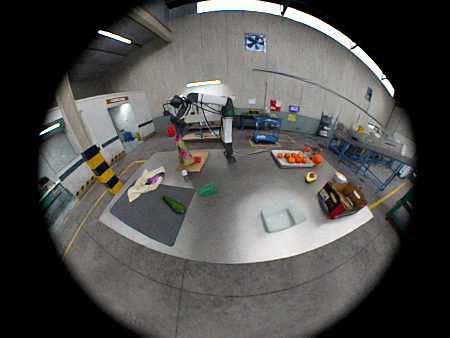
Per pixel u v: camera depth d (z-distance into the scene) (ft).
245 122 15.849
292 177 2.018
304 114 13.709
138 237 0.998
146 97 12.033
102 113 5.473
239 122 15.897
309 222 1.173
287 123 15.298
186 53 8.207
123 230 1.013
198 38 6.697
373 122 9.437
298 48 6.443
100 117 5.370
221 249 1.021
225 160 2.610
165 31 4.440
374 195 3.369
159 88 11.426
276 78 10.589
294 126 15.490
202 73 10.634
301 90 11.081
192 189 1.817
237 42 7.332
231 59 9.237
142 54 6.635
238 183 1.938
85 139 2.415
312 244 0.902
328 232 0.960
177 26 4.682
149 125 14.532
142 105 11.728
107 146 7.143
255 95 12.781
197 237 1.137
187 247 1.017
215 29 5.811
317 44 4.845
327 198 1.315
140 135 12.938
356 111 10.002
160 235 1.090
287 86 11.136
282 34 5.427
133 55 6.183
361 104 8.478
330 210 1.188
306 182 1.866
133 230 1.064
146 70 8.816
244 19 4.488
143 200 1.550
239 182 1.959
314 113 13.189
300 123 14.939
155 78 10.141
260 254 0.944
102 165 3.668
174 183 1.955
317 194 1.575
